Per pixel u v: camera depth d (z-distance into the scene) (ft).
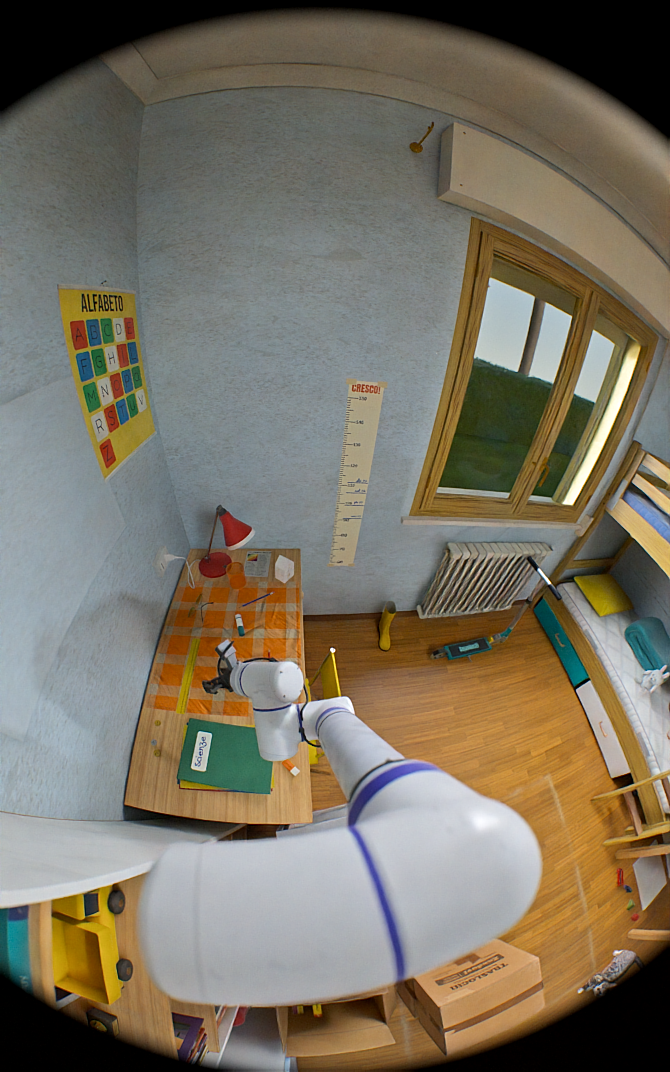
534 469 4.049
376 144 1.180
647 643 3.756
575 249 1.507
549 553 5.000
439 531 4.944
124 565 2.679
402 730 4.653
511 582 5.570
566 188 0.953
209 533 4.637
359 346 2.895
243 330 2.680
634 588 5.328
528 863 0.273
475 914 0.209
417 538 5.024
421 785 0.625
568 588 5.786
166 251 1.906
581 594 5.614
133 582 2.857
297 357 2.954
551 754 3.878
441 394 3.309
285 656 3.362
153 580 3.366
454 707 4.961
